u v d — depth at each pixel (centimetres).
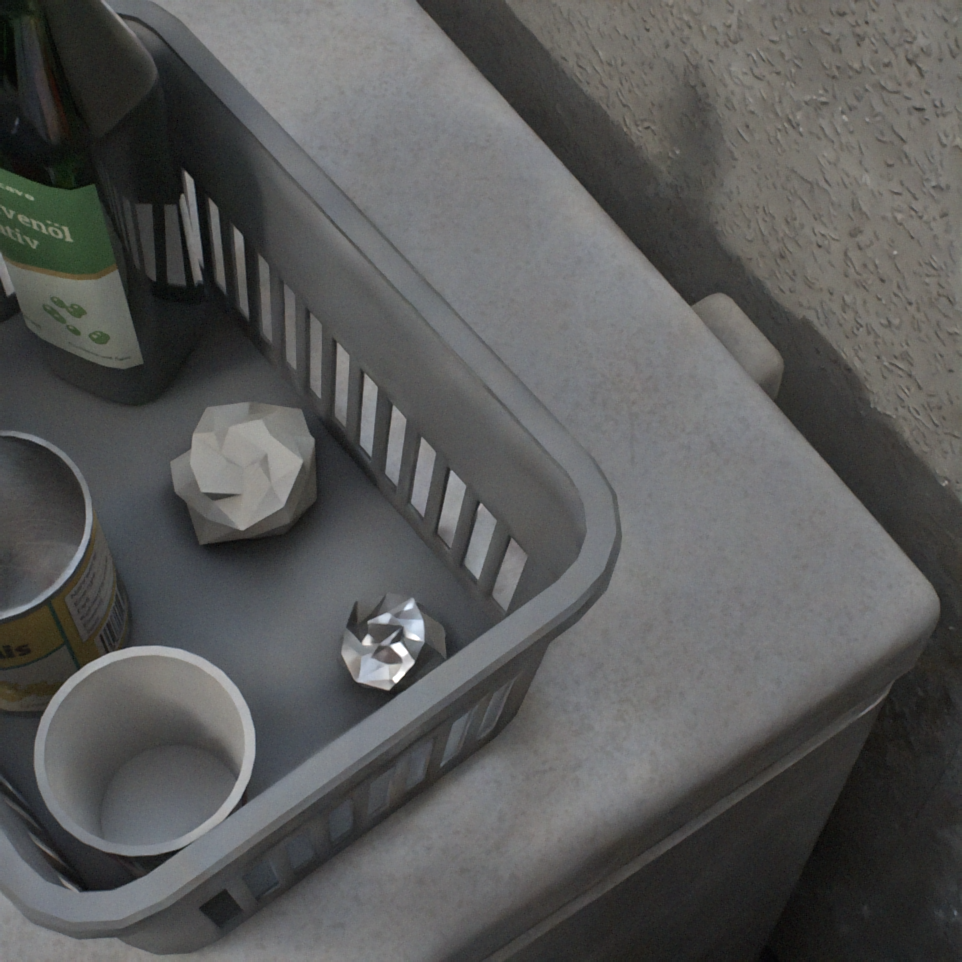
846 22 73.6
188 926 62.0
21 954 66.1
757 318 93.7
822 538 74.4
